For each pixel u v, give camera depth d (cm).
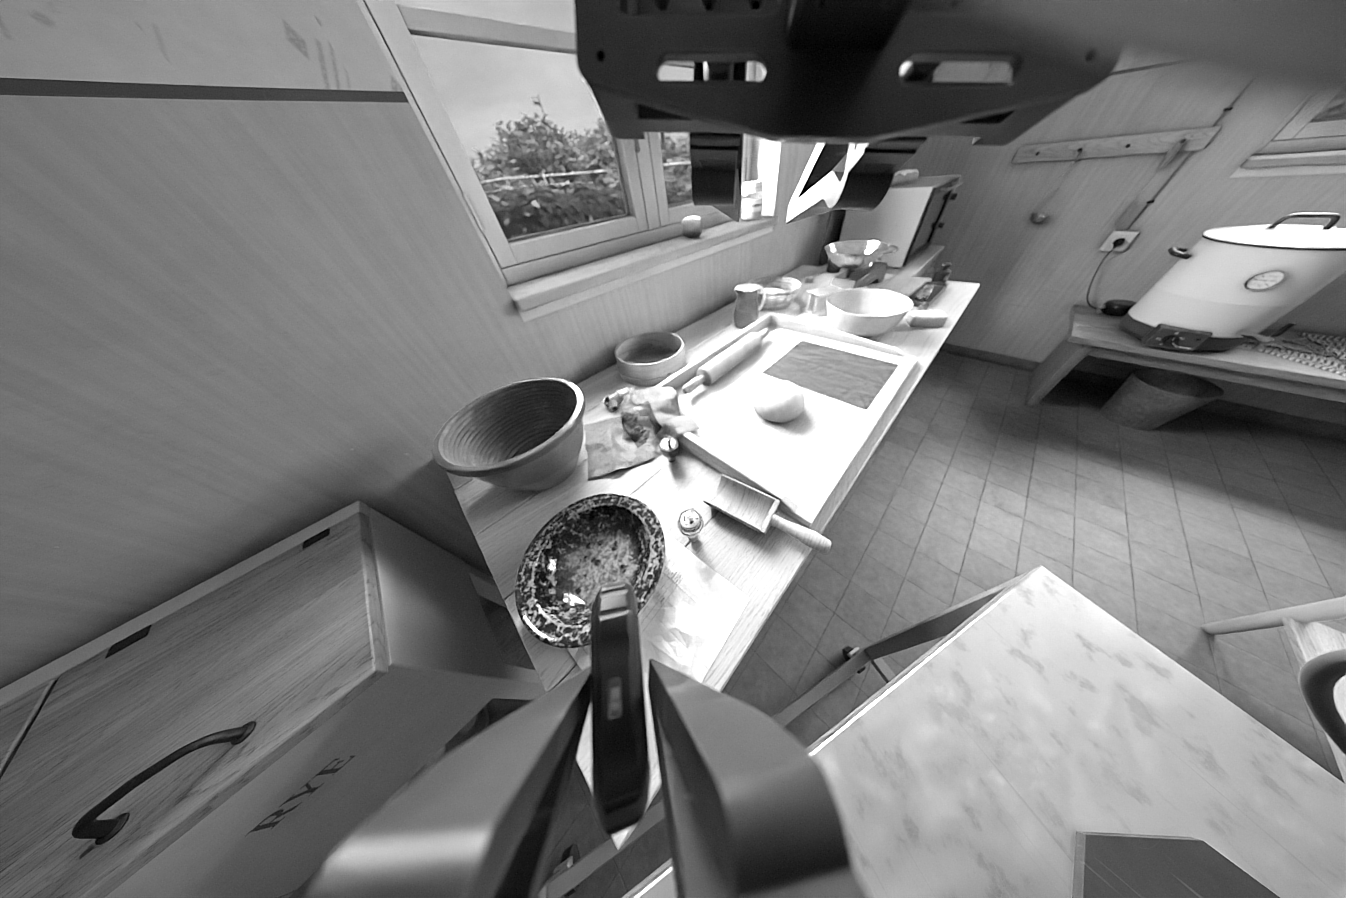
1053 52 7.4
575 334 83.5
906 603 104.0
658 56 8.0
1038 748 26.3
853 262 102.0
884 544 119.9
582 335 85.3
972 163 163.5
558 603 41.3
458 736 79.4
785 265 150.0
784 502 48.4
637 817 7.7
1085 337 139.3
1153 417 143.6
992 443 153.0
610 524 50.4
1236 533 110.5
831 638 98.6
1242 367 115.7
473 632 64.7
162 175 35.6
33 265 32.9
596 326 87.3
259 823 37.8
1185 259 119.6
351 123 43.3
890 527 125.0
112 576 45.6
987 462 144.6
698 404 72.2
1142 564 105.9
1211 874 20.8
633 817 7.7
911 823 24.1
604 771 7.6
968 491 134.0
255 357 46.2
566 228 83.7
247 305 43.7
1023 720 27.7
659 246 97.9
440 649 52.0
